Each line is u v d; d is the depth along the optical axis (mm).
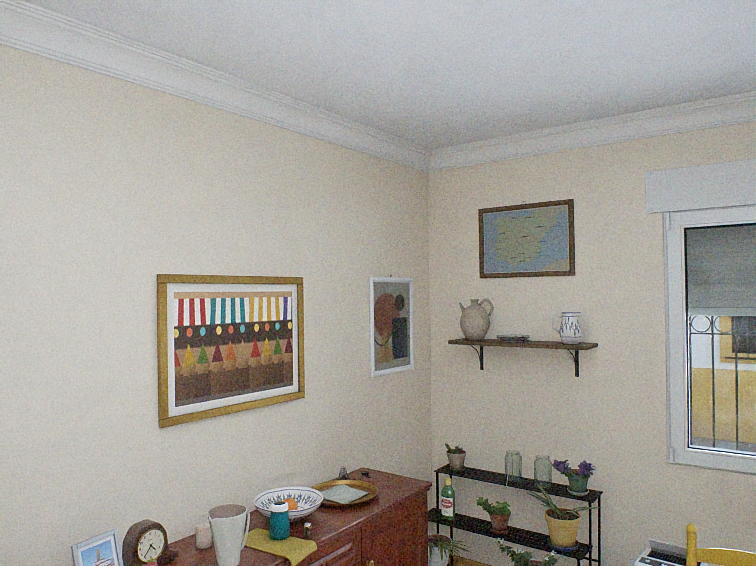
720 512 2771
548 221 3315
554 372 3296
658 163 2960
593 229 3165
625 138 3047
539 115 2993
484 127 3205
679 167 2898
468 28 1992
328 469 2972
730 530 2742
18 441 1787
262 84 2501
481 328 3407
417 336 3685
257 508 2372
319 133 2940
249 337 2552
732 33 2019
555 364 3293
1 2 1690
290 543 2181
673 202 2910
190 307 2307
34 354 1834
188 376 2292
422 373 3724
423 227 3772
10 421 1770
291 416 2766
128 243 2109
